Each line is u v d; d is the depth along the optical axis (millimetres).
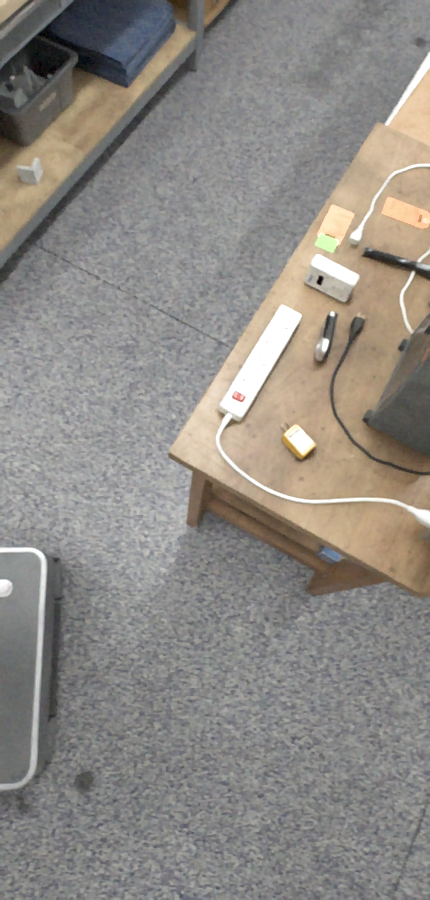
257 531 1675
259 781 1624
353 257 1234
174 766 1621
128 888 1510
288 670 1735
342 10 2842
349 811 1613
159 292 2169
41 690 1425
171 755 1631
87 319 2106
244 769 1632
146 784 1600
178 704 1679
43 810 1559
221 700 1692
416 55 2764
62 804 1567
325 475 1055
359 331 1154
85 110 2203
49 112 2119
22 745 1366
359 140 2529
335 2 2860
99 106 2216
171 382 2042
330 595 1824
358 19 2826
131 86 2267
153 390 2026
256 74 2628
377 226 1270
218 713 1679
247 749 1651
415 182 1325
